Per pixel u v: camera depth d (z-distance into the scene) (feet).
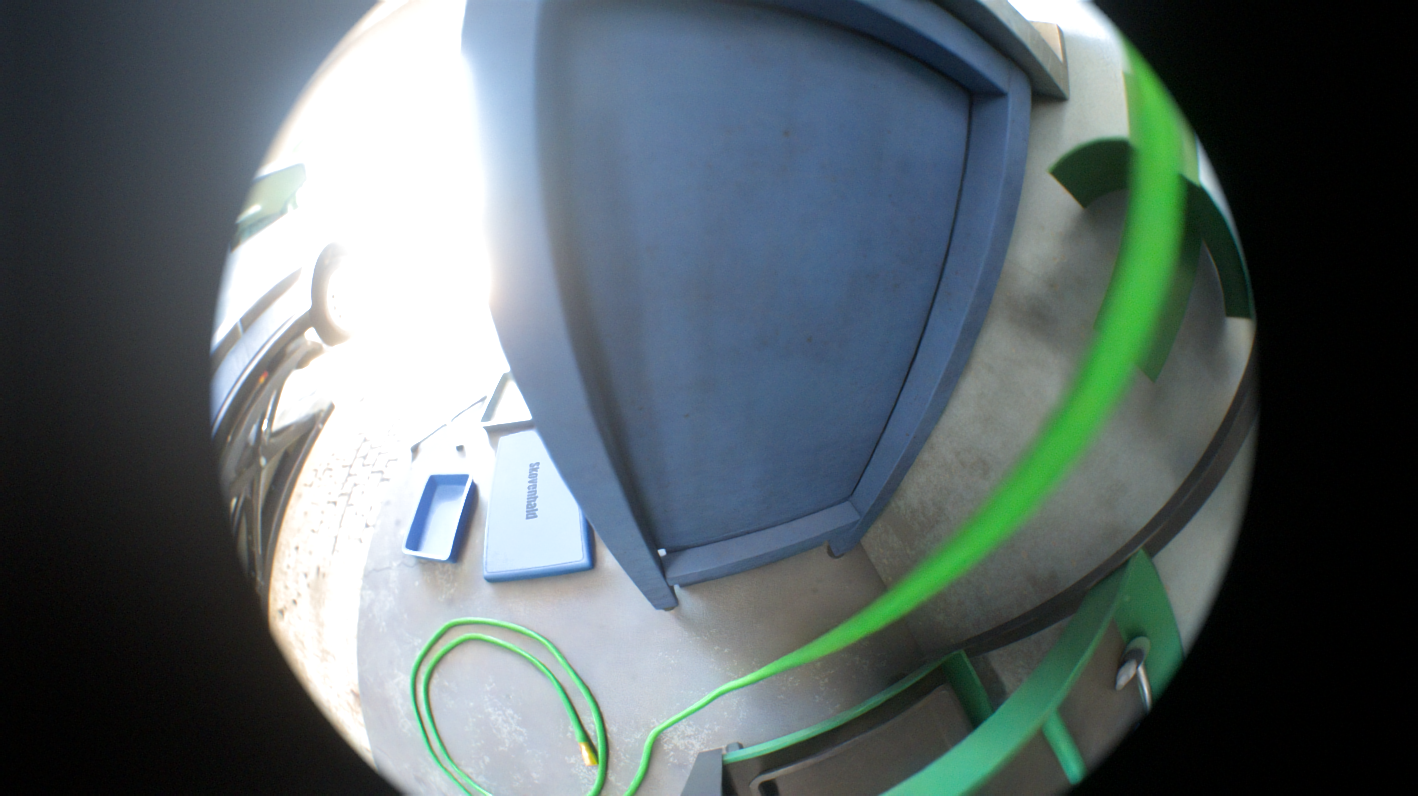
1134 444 0.422
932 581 0.296
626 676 1.341
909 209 0.725
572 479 0.747
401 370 3.650
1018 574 0.855
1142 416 0.394
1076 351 0.638
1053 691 0.168
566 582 1.785
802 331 0.880
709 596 1.826
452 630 1.238
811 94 0.486
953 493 1.272
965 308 0.838
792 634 1.619
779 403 1.029
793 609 1.756
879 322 0.949
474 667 1.088
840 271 0.794
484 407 2.895
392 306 6.479
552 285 0.464
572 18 0.254
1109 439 0.524
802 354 0.932
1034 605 0.731
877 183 0.658
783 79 0.454
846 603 1.766
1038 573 0.754
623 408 0.851
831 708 1.199
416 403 3.055
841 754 0.719
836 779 0.604
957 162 0.653
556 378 0.569
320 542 1.058
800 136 0.548
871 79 0.472
